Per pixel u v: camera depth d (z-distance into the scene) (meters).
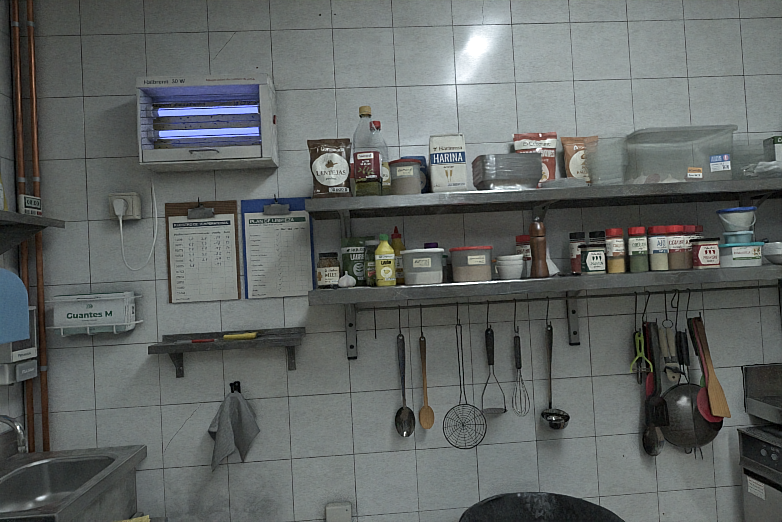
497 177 1.450
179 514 1.604
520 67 1.705
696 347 1.627
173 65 1.639
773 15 1.761
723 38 1.748
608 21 1.727
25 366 1.460
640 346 1.650
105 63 1.627
